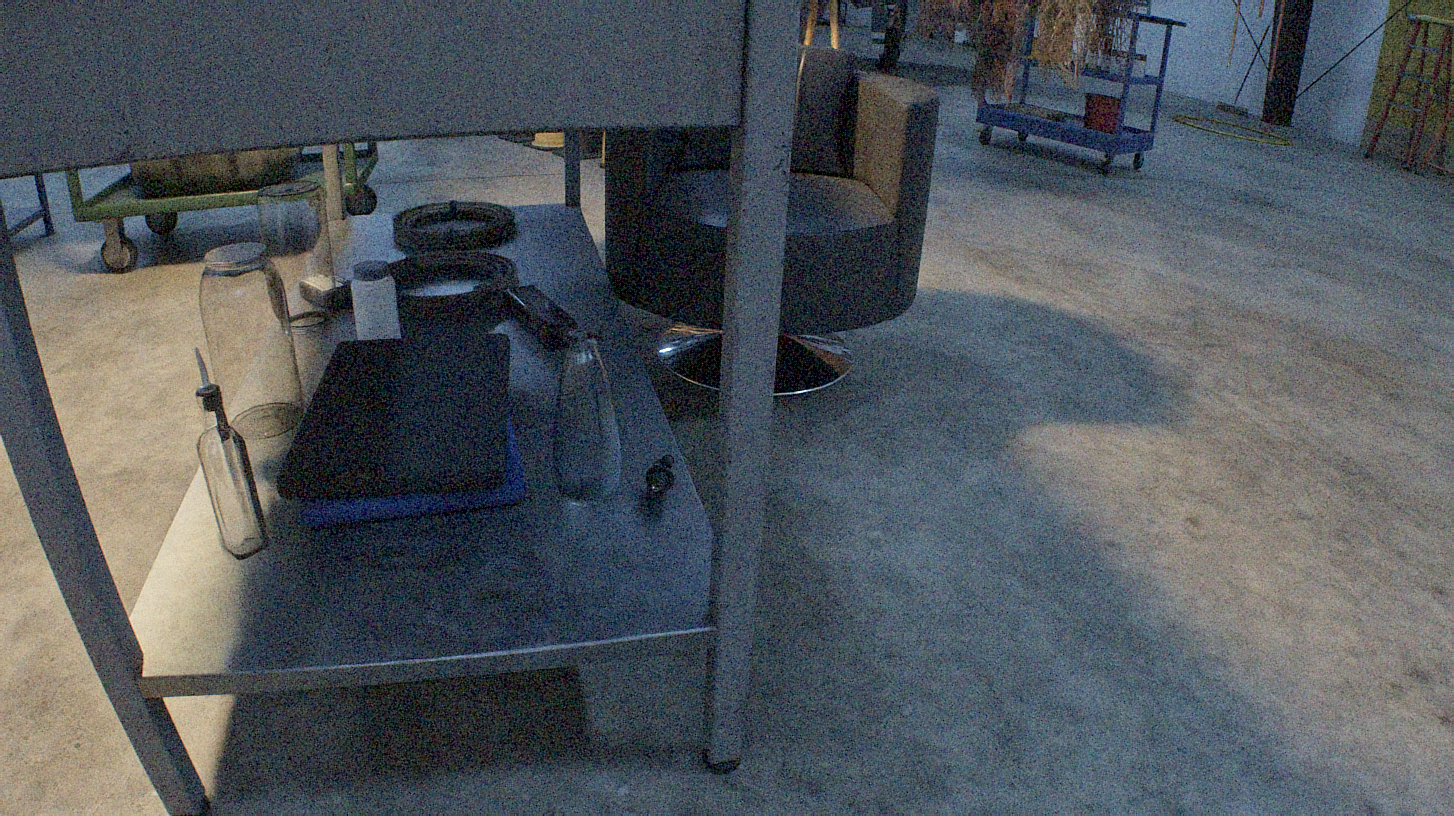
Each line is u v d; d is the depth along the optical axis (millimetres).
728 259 735
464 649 835
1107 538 1448
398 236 1995
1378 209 4528
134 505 1399
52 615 1124
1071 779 981
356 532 995
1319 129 8079
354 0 555
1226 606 1276
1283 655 1166
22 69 506
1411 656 1142
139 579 1224
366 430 1074
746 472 803
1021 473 1639
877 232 1625
